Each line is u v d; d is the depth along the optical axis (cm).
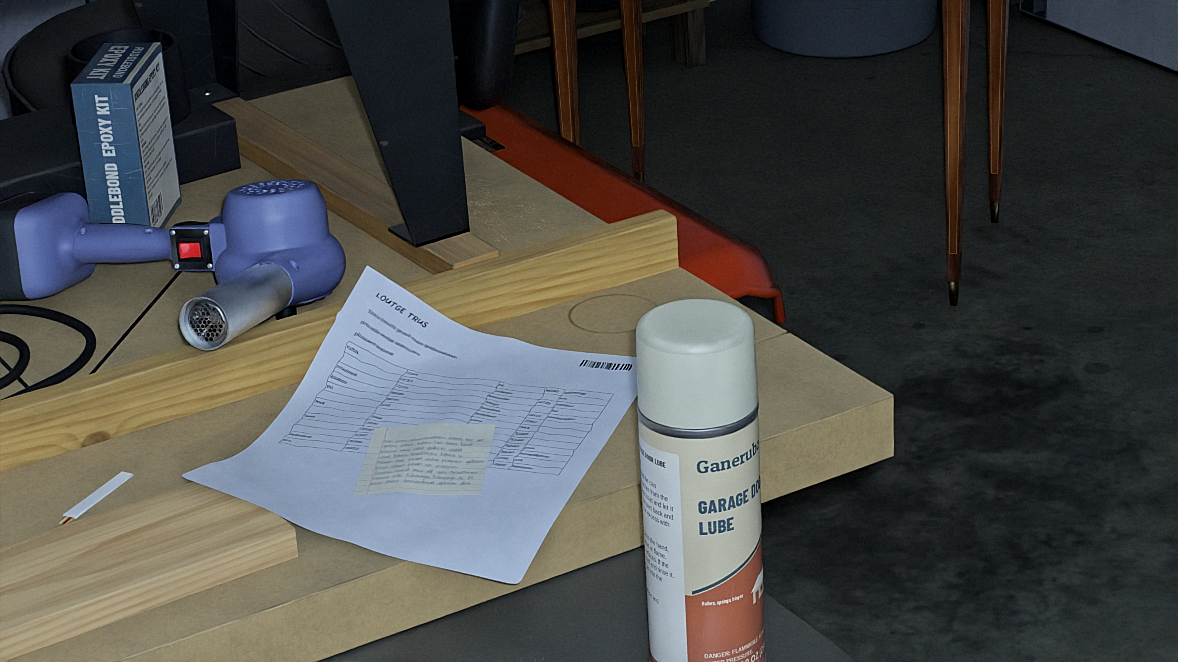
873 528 333.9
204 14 217.0
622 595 155.4
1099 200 424.3
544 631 152.3
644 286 183.6
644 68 491.7
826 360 171.6
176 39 206.1
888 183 435.4
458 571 150.3
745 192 435.2
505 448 162.8
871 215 423.8
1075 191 428.1
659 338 137.4
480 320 179.1
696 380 137.1
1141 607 313.7
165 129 197.6
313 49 285.0
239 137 209.4
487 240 192.3
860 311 391.7
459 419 166.2
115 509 154.8
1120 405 360.3
